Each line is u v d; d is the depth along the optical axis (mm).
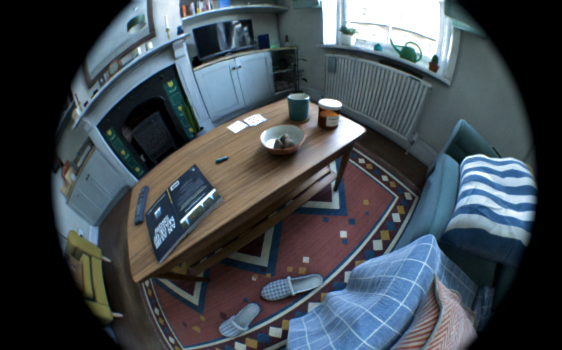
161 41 385
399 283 172
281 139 398
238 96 1361
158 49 392
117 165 671
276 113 575
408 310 117
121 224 638
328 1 544
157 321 233
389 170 916
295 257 612
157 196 326
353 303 233
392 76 721
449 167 366
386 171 911
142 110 818
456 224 166
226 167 383
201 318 363
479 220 104
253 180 348
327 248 630
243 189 333
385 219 692
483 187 123
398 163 966
